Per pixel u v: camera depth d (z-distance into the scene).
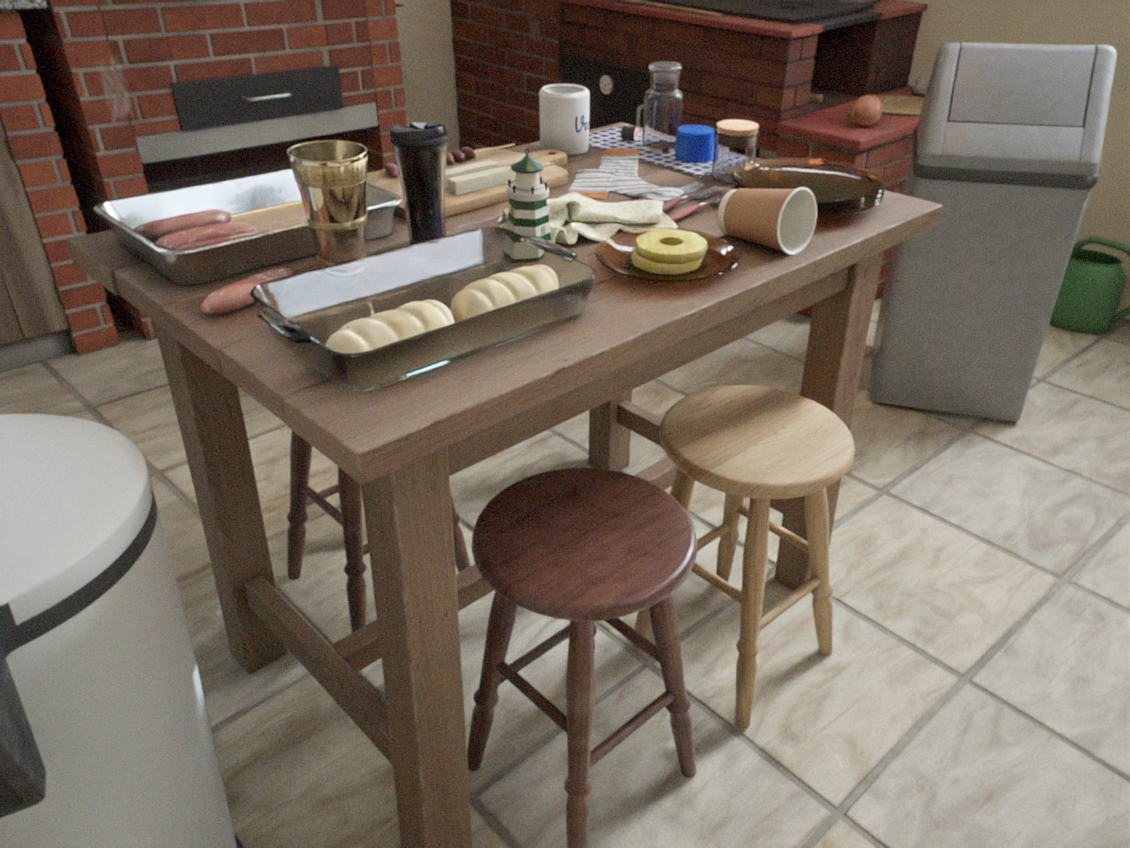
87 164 2.495
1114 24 2.688
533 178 1.199
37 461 0.937
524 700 1.573
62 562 0.823
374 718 1.302
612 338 1.054
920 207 1.457
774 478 1.342
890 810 1.418
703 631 1.717
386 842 1.358
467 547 1.911
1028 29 2.840
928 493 2.106
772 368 2.605
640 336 1.066
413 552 1.011
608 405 2.040
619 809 1.405
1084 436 2.327
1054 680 1.647
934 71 2.162
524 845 1.354
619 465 2.142
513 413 0.966
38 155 2.358
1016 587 1.845
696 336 1.257
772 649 1.684
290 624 1.455
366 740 1.504
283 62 2.652
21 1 2.207
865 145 2.576
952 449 2.264
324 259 1.156
